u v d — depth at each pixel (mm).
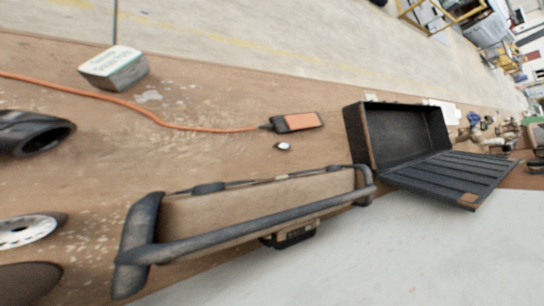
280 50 1282
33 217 224
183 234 226
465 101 3611
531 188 534
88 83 295
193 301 260
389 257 301
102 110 299
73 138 275
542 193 486
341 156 582
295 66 1331
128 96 320
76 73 290
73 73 288
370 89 747
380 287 241
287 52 1314
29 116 230
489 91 5139
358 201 422
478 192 426
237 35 1119
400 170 585
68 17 723
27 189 244
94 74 253
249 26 1179
